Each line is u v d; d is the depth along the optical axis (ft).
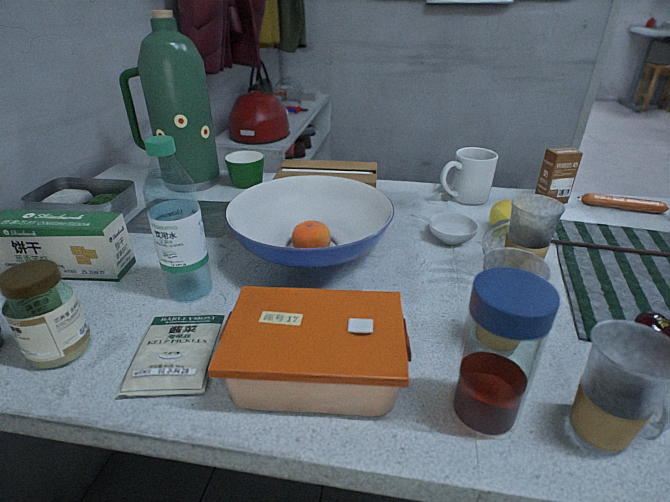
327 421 1.436
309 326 1.508
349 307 1.597
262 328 1.499
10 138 2.682
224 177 3.285
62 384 1.571
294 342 1.440
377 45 7.478
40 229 1.986
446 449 1.349
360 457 1.326
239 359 1.374
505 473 1.282
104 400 1.510
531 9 6.840
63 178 2.852
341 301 1.628
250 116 5.112
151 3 3.970
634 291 2.022
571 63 7.126
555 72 7.232
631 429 1.231
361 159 8.578
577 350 1.716
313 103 7.110
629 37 15.213
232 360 1.371
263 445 1.361
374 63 7.633
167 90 2.675
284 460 1.334
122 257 2.137
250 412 1.467
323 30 7.500
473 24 7.077
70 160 3.177
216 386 1.562
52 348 1.575
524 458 1.323
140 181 3.218
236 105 5.222
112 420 1.440
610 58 15.630
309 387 1.376
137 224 2.548
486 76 7.439
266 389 1.396
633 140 12.124
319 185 2.559
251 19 4.659
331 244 2.374
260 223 2.375
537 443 1.366
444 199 2.941
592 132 12.796
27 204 2.540
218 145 5.218
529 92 7.454
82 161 3.296
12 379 1.591
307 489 3.695
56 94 3.000
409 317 1.889
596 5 6.673
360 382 1.327
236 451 1.353
